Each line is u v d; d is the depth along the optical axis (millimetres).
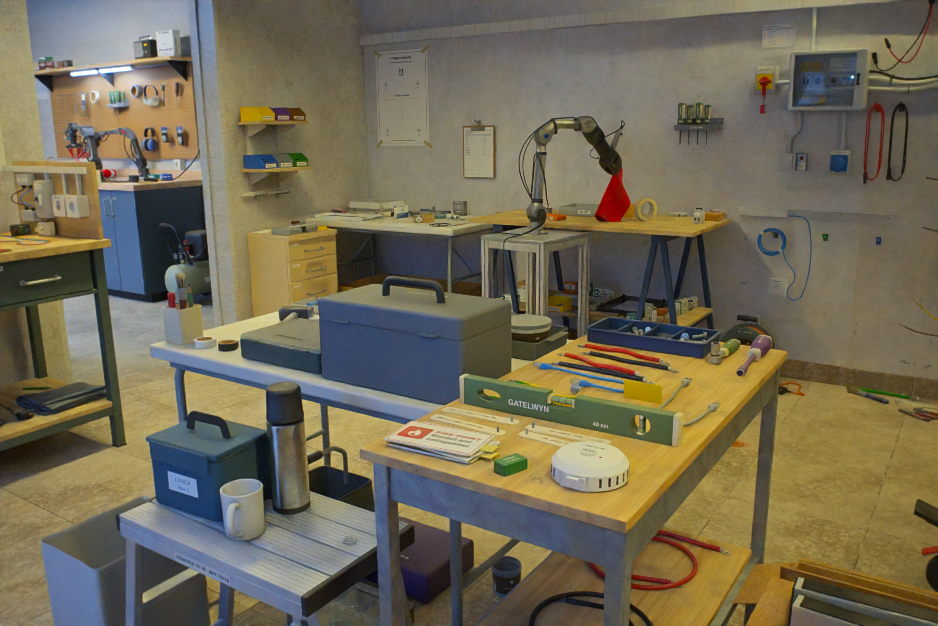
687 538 1820
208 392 3896
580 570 1713
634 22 4101
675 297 4169
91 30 6705
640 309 3735
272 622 2056
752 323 4071
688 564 1729
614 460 1069
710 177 4043
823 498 2702
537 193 3661
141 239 5836
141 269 5874
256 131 4359
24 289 2826
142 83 6417
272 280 4417
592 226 3747
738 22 3816
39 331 3453
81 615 1801
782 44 3724
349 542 1473
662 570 1708
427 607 2117
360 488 2342
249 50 4353
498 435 1251
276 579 1362
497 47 4575
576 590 1639
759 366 1597
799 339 3955
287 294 4371
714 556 1760
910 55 3442
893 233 3623
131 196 5766
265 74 4468
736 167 3961
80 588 1774
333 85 4929
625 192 3884
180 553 1491
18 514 2649
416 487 1198
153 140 6399
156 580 1858
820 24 3618
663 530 1858
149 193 5846
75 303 5992
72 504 2721
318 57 4794
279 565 1406
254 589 1380
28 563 2342
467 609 2106
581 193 4464
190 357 1956
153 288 5971
